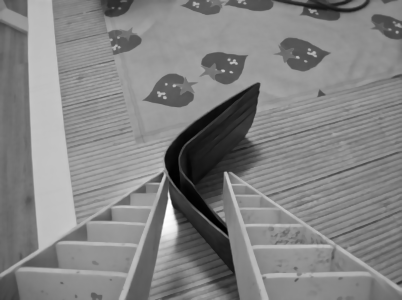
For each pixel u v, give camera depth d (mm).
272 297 85
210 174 253
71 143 267
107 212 128
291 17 355
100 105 288
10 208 981
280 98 292
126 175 252
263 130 275
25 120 1160
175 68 311
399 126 278
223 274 213
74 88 299
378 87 303
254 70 311
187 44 329
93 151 263
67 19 353
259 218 132
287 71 310
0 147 1099
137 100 290
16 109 1187
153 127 275
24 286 85
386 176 252
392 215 235
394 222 232
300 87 300
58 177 254
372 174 253
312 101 292
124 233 116
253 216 131
